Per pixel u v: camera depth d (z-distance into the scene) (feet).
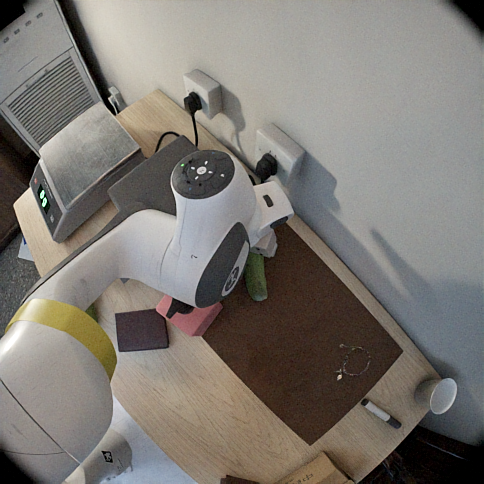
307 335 1.842
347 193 1.451
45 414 0.380
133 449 1.909
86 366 0.530
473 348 1.170
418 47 0.576
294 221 2.104
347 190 1.434
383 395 1.678
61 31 2.753
